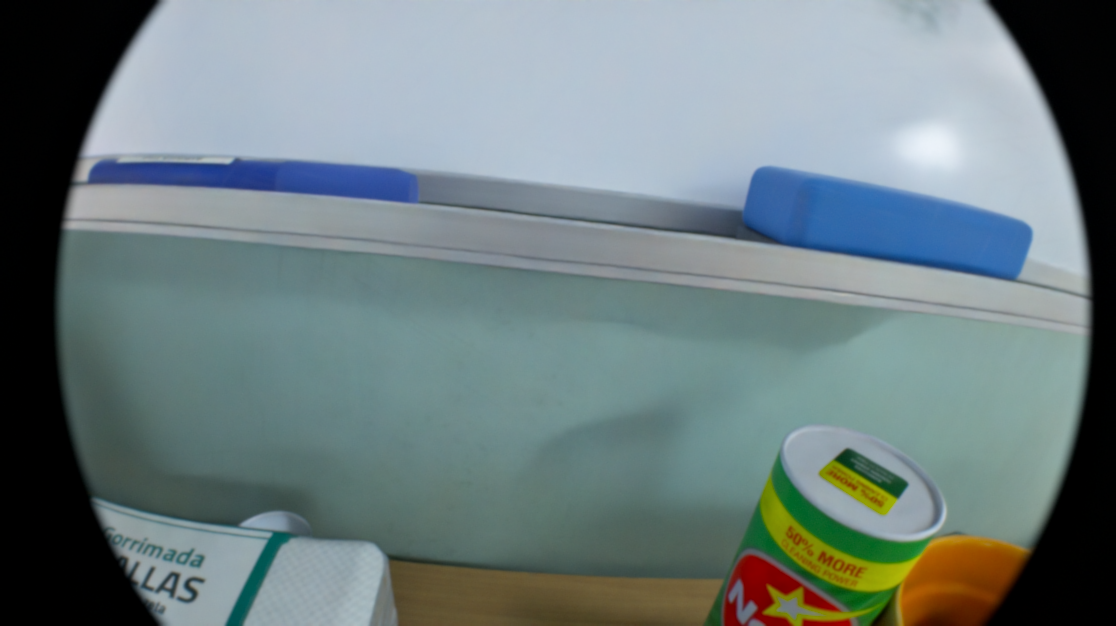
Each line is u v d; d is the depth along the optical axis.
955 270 0.154
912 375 0.260
